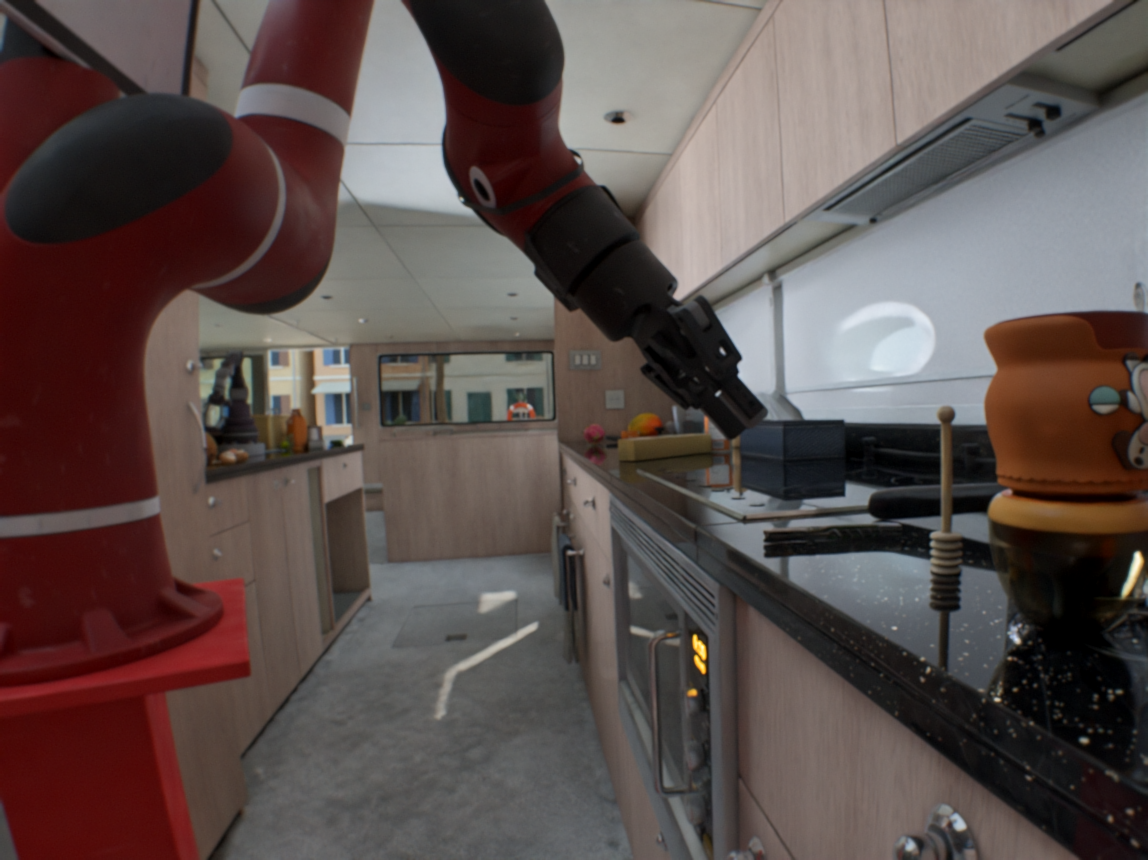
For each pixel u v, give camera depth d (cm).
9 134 30.3
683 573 65.9
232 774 133.3
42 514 30.9
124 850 33.8
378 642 269.8
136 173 31.1
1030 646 26.2
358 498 328.1
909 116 81.5
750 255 157.6
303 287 52.8
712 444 168.0
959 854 24.0
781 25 118.4
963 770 22.9
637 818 115.0
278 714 195.7
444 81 38.0
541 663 247.1
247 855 124.1
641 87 161.7
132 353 34.9
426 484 427.7
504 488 441.3
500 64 35.5
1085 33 56.3
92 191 29.5
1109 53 60.7
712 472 107.2
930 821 25.9
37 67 30.6
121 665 31.4
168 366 120.1
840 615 32.6
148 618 36.0
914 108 80.2
